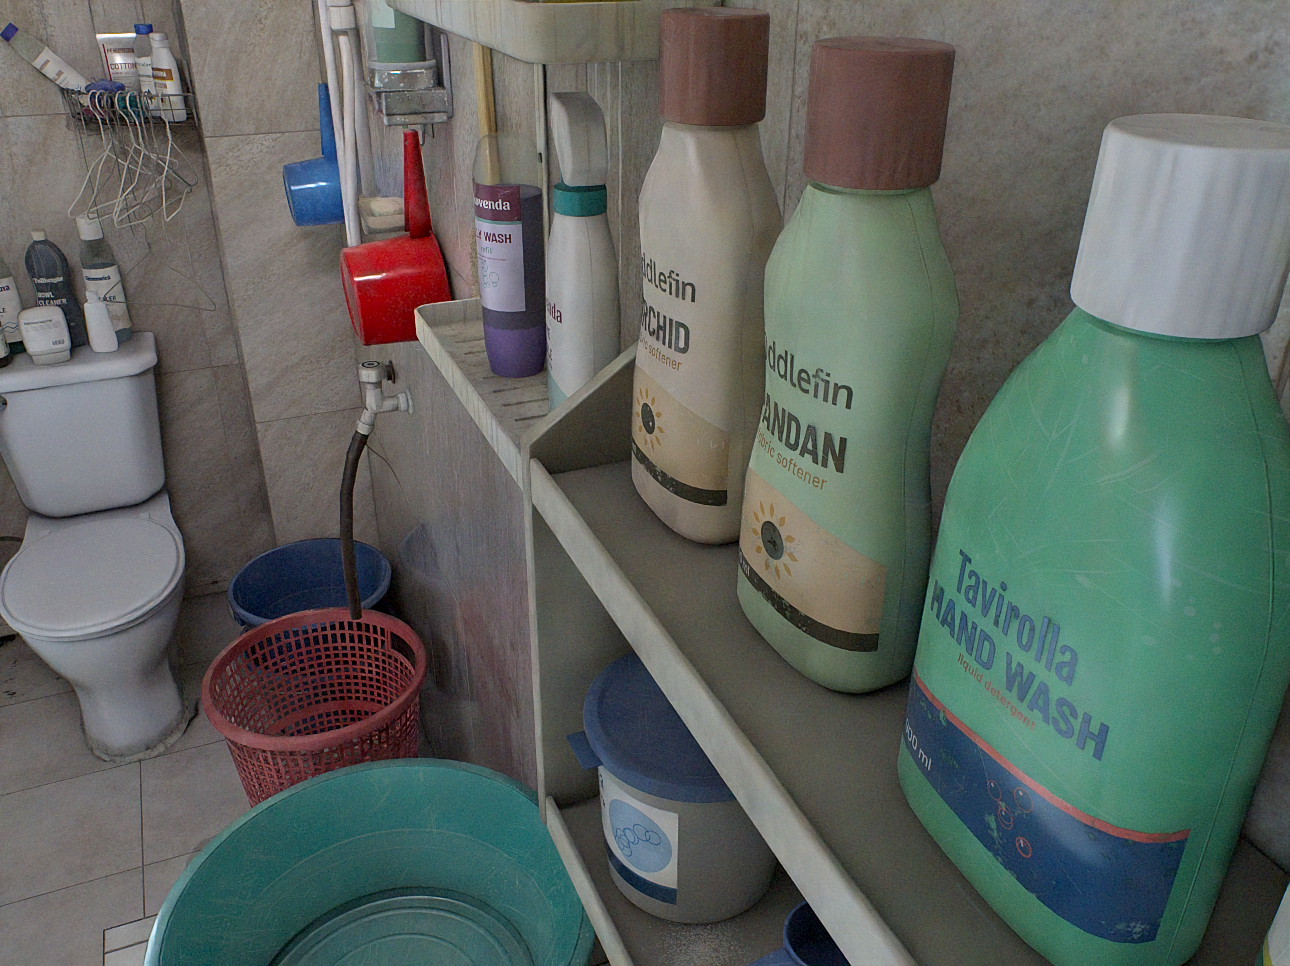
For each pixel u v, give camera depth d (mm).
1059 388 280
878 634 417
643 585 505
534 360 903
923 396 382
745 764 391
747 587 467
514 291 866
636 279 797
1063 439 277
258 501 2819
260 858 1032
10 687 2531
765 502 435
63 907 1981
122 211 2393
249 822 1024
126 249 2430
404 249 1358
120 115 2310
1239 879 355
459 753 2020
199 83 2014
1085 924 306
